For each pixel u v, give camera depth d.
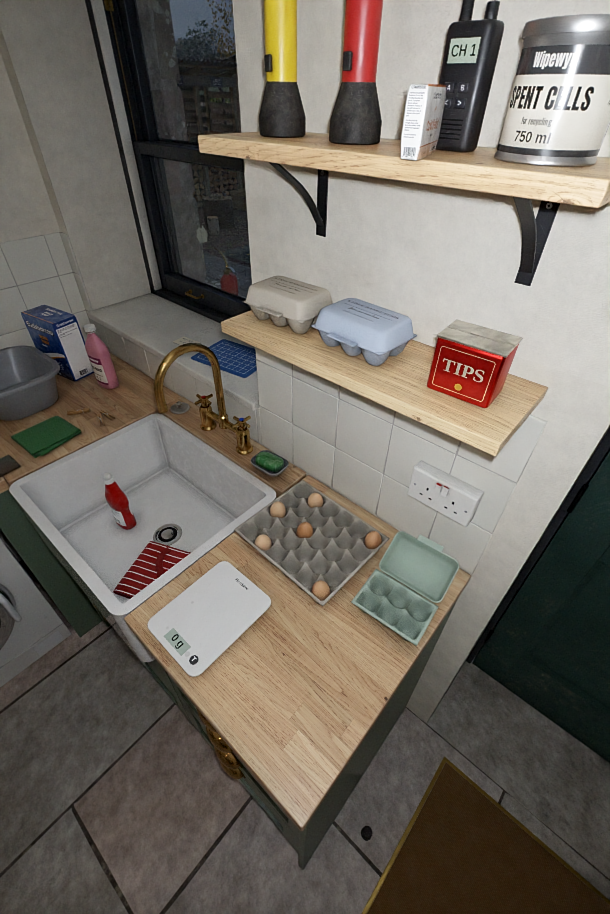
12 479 1.218
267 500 1.176
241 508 1.353
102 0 1.308
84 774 1.435
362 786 1.421
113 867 1.265
